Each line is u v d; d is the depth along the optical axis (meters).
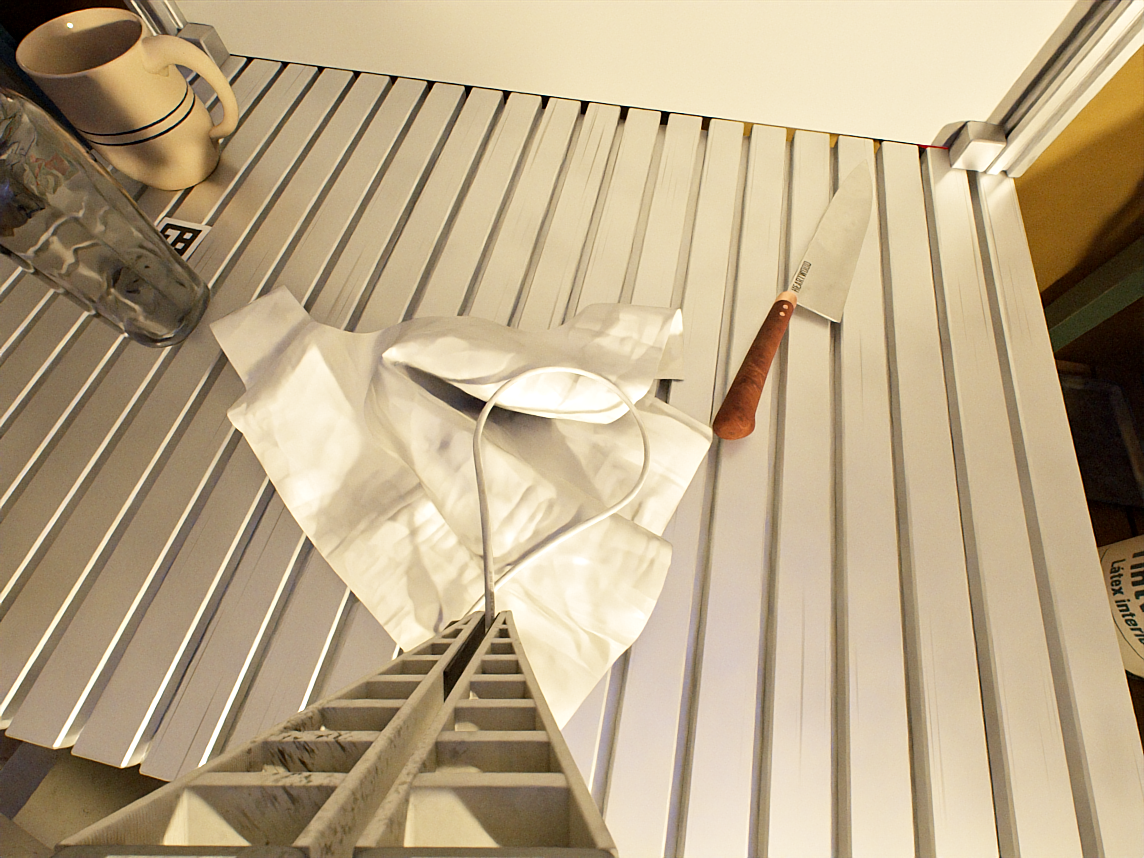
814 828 0.242
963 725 0.260
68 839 0.069
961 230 0.407
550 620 0.273
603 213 0.417
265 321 0.354
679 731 0.269
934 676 0.269
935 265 0.402
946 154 0.446
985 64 0.389
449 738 0.095
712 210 0.418
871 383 0.347
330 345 0.326
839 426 0.338
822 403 0.340
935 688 0.267
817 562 0.295
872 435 0.330
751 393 0.319
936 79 0.405
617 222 0.413
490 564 0.181
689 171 0.438
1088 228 0.886
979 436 0.329
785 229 0.425
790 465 0.321
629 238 0.405
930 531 0.303
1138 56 0.664
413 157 0.447
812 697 0.265
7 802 0.734
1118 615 0.780
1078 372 1.096
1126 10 0.324
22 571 0.297
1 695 0.267
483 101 0.481
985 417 0.335
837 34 0.392
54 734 0.259
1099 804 0.245
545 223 0.429
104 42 0.385
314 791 0.081
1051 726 0.259
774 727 0.260
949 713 0.262
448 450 0.248
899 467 0.327
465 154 0.449
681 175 0.436
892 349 0.366
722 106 0.458
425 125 0.466
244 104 0.480
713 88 0.446
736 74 0.432
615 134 0.478
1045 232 0.910
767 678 0.276
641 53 0.433
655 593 0.242
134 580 0.292
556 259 0.396
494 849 0.066
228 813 0.081
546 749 0.094
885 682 0.268
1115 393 1.061
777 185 0.430
